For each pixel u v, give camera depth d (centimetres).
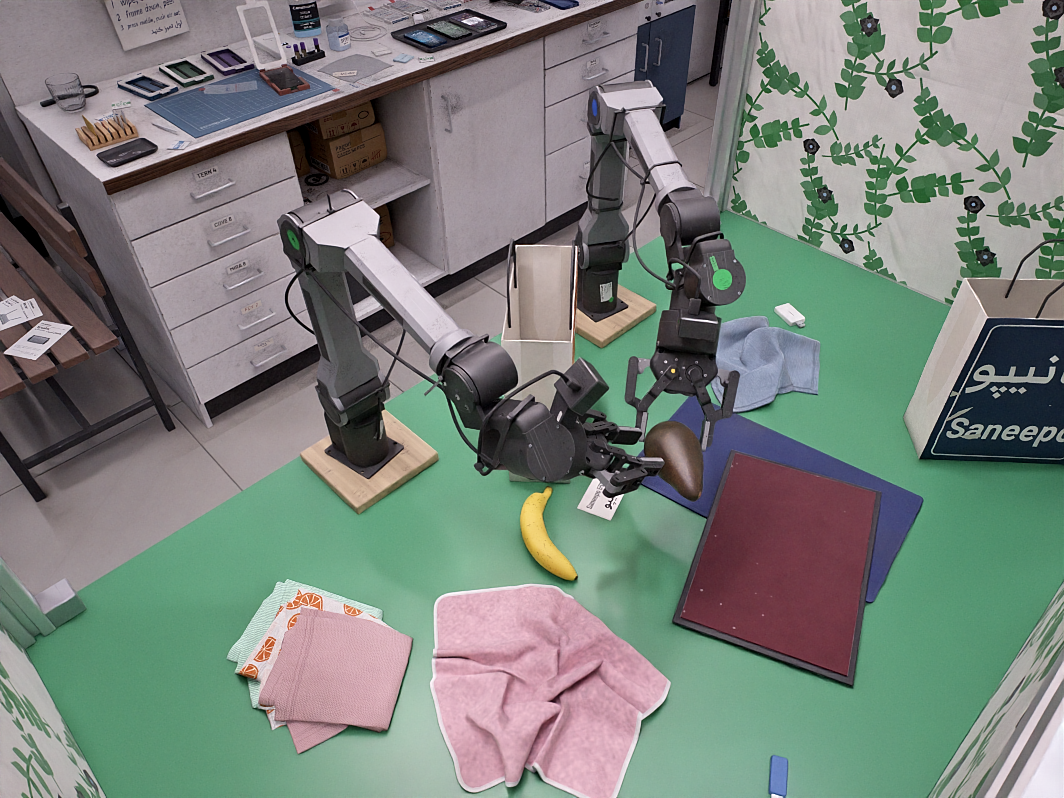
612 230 131.9
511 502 114.1
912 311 144.8
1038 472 116.4
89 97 224.9
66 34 222.1
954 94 127.1
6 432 252.2
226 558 108.0
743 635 96.9
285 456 242.5
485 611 101.0
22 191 211.9
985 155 128.3
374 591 103.7
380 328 287.4
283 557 107.9
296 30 254.5
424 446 120.1
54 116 215.9
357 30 260.7
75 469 240.1
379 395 109.3
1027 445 115.2
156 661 97.1
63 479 237.2
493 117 268.7
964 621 99.0
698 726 90.0
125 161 194.2
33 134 222.7
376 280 82.3
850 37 134.4
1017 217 129.5
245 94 223.7
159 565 107.3
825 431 123.2
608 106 106.8
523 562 106.6
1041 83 117.6
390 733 90.1
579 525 110.9
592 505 113.2
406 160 273.1
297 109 216.4
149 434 250.3
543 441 75.1
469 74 252.4
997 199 130.3
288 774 87.0
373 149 271.5
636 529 110.2
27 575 212.6
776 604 100.0
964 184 133.0
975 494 113.6
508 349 99.3
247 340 243.3
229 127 208.9
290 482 117.7
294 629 96.8
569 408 80.1
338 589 104.1
